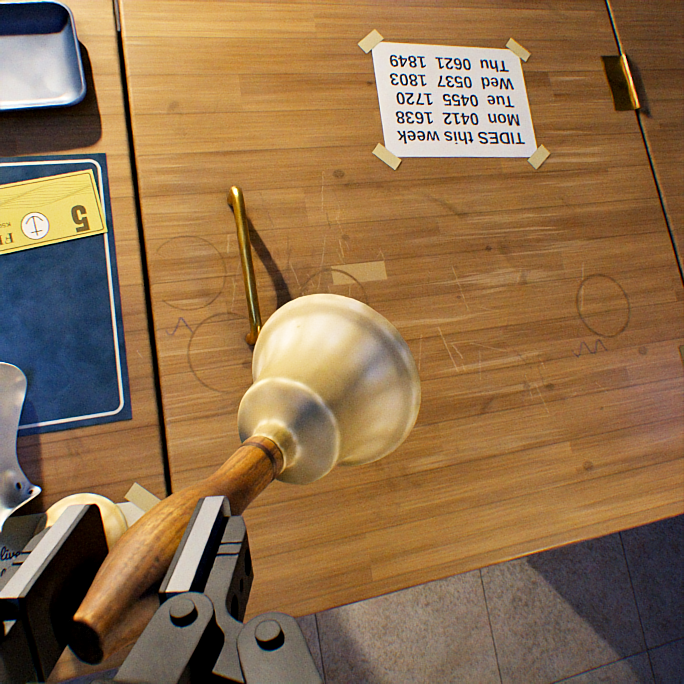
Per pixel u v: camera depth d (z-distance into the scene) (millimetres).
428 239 711
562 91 812
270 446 214
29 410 565
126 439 581
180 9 696
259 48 711
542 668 1567
